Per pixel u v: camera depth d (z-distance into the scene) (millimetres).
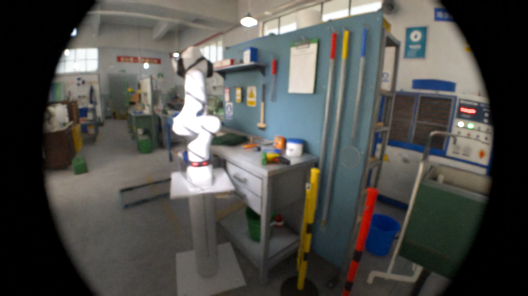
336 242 1285
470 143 1627
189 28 8178
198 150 1090
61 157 2773
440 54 2249
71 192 2213
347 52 1051
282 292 1216
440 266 772
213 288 1219
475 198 652
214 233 1271
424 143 1959
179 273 1308
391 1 2379
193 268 1364
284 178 1222
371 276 1238
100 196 2219
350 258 1397
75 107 3746
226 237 1736
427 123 1908
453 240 708
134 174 2934
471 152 1627
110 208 2004
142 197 2298
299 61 1285
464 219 673
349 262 1484
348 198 1178
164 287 1195
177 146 4631
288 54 1373
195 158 1101
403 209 2262
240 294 1203
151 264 1367
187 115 1027
